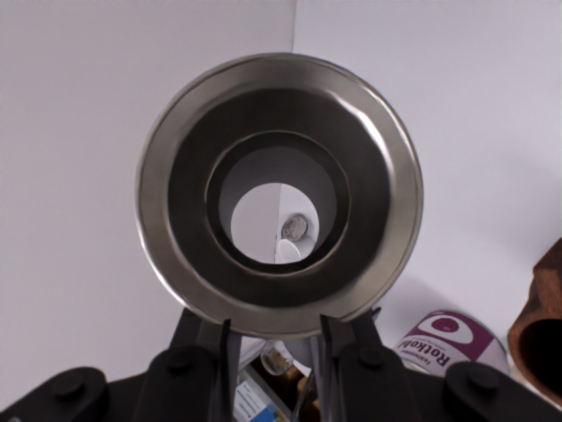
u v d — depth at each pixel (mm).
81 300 669
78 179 562
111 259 670
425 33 532
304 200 853
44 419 63
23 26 435
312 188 204
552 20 427
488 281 596
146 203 92
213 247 109
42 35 451
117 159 589
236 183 172
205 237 108
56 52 468
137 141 597
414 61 558
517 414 63
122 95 547
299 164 154
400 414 63
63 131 517
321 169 128
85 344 723
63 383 68
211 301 91
